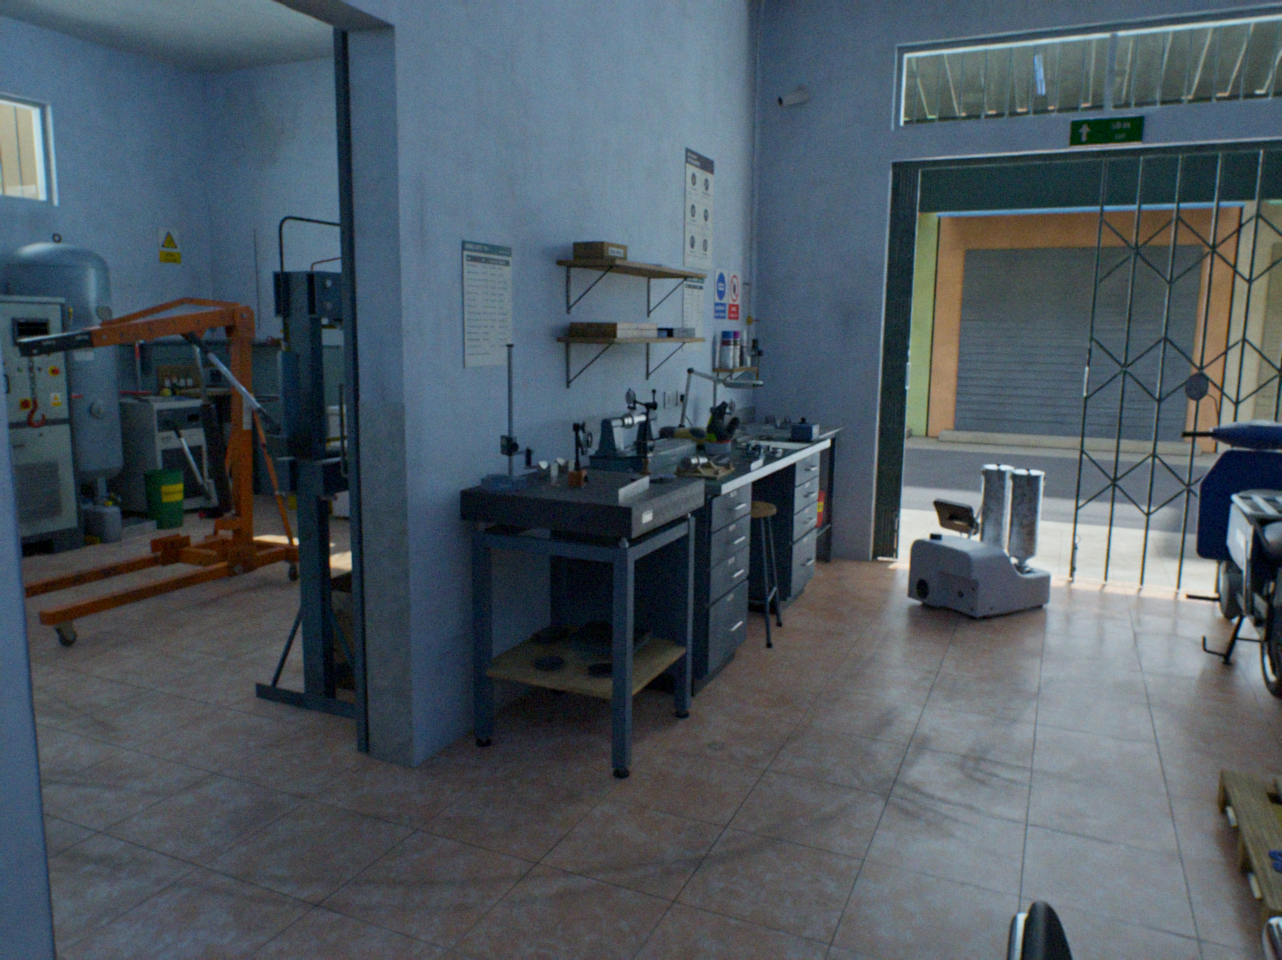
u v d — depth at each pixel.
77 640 4.288
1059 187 6.504
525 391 3.557
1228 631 4.648
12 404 5.570
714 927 2.288
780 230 5.923
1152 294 11.787
